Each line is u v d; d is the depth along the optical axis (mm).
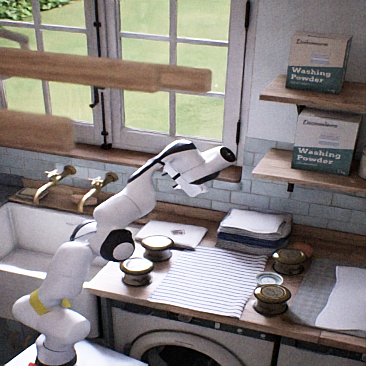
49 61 602
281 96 2121
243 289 2367
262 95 2138
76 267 1928
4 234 2974
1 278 2522
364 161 2249
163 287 2371
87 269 1960
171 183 2793
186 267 2488
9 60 616
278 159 2429
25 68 615
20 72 620
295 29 2230
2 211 2913
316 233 2674
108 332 2569
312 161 2316
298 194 2617
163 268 2484
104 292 2359
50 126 456
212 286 2381
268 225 2549
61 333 1924
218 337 2429
